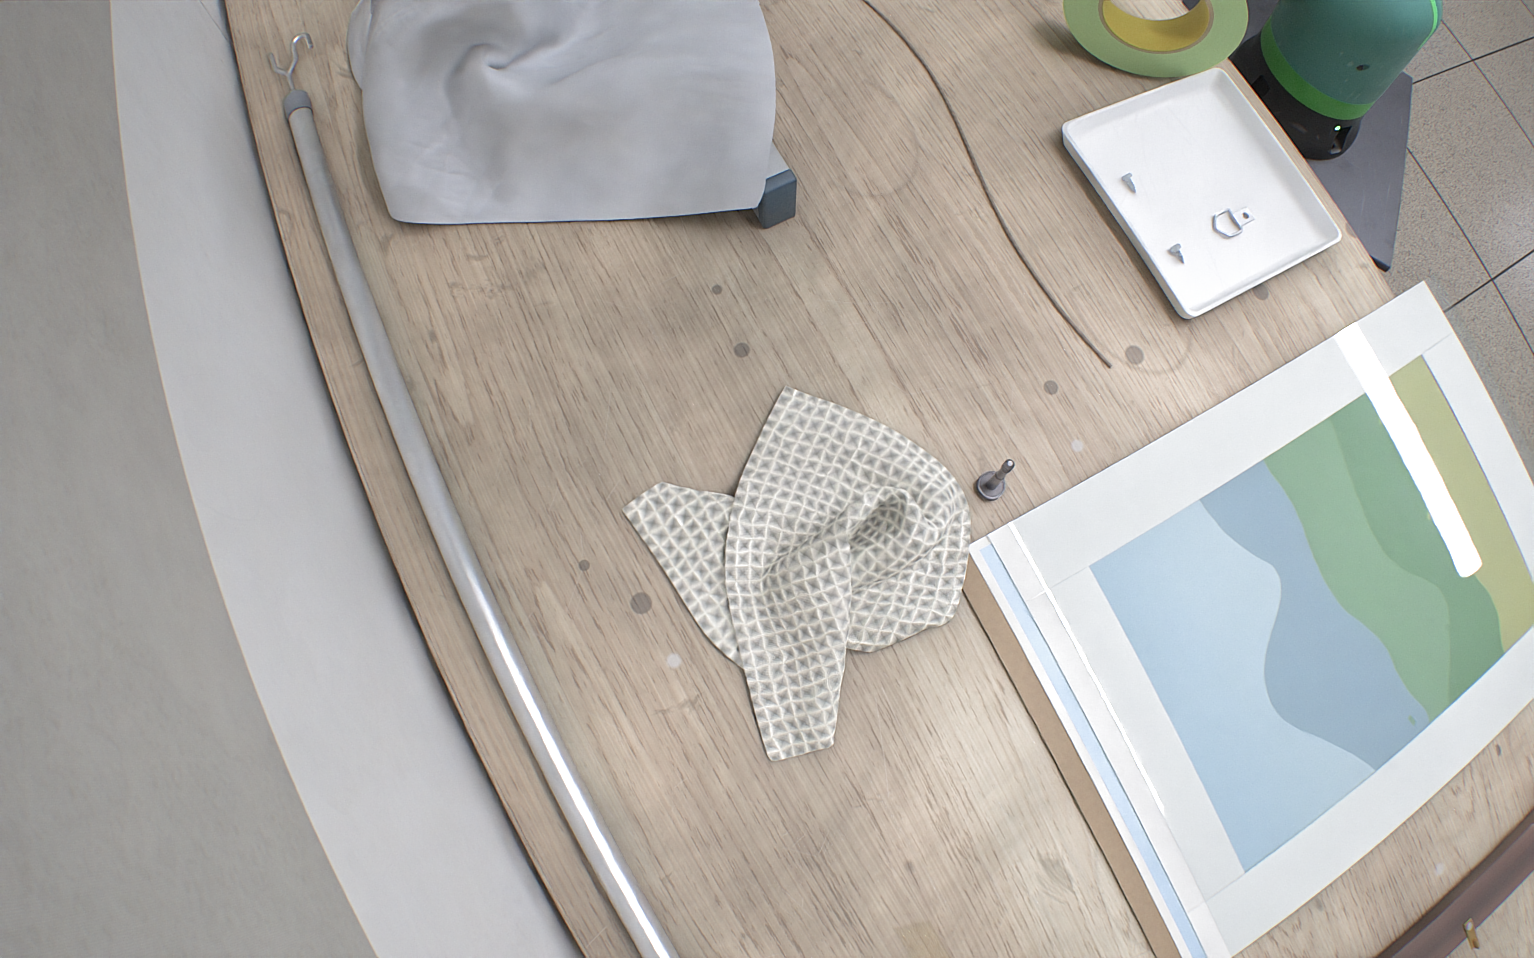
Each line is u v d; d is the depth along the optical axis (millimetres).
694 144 605
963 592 584
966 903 543
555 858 545
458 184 625
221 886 229
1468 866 544
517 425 602
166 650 265
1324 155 869
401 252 628
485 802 553
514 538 586
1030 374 615
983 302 625
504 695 565
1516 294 1589
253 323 528
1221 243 638
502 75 577
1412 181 1635
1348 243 646
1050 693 568
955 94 662
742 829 551
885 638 568
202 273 466
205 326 444
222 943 213
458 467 595
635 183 619
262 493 438
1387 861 547
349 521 563
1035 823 554
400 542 584
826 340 617
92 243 311
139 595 262
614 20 625
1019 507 596
